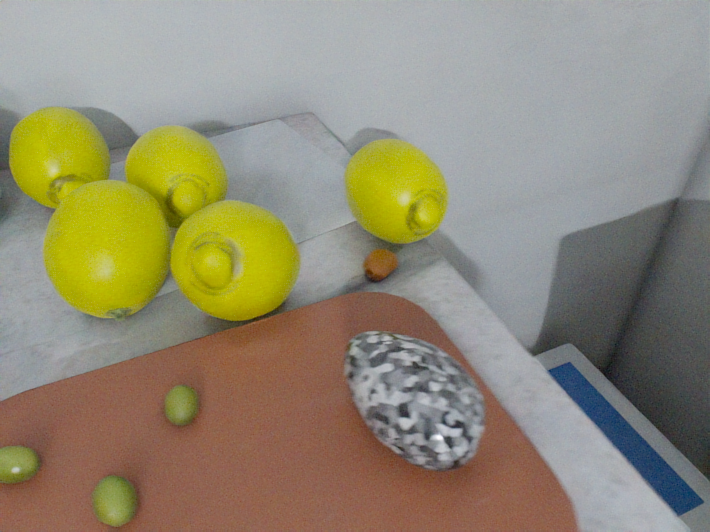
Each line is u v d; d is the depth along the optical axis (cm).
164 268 35.3
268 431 27.3
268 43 54.9
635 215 99.8
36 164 41.0
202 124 57.0
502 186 81.0
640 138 87.5
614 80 77.7
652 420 123.8
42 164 41.1
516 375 32.5
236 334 32.4
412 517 24.0
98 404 28.6
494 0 62.5
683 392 113.6
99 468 25.8
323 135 56.3
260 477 25.4
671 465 87.7
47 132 41.5
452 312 36.5
